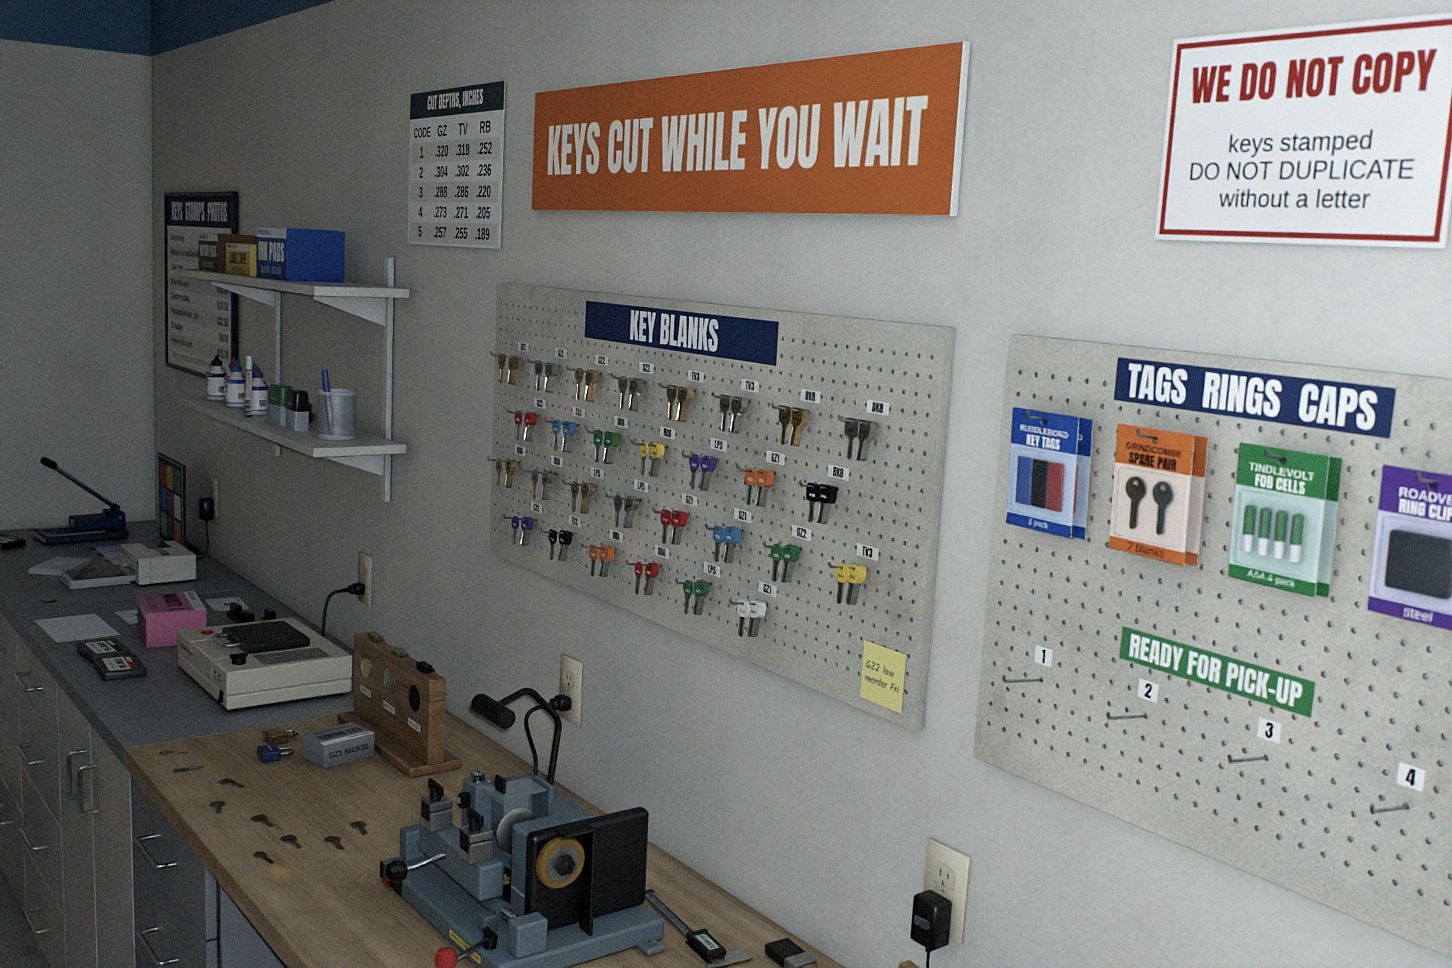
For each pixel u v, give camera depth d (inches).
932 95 64.84
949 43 63.81
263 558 145.06
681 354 81.80
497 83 98.92
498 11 98.66
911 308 67.55
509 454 99.31
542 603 98.20
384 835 87.23
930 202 65.34
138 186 170.03
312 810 90.39
